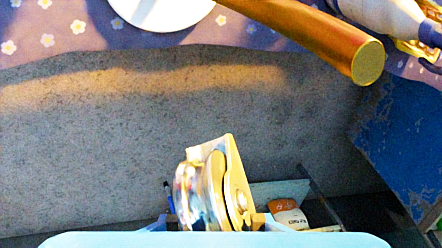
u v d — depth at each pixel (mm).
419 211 865
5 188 1534
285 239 129
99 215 1784
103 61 1039
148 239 155
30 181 1515
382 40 293
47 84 1098
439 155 688
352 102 1159
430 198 785
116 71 1078
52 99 1156
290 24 99
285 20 102
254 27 323
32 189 1562
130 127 1306
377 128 1053
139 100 1194
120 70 1076
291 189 1489
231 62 1048
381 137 1040
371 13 196
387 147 1014
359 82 79
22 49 342
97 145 1374
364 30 289
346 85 1080
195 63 1057
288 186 1468
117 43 348
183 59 1043
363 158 1498
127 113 1244
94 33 334
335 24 76
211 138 1379
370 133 1115
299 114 1252
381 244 104
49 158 1408
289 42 335
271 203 1547
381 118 1005
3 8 291
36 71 1045
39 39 333
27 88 1100
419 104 731
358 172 1609
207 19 319
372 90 1009
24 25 315
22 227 1807
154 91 1162
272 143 1411
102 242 162
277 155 1482
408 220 1582
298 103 1199
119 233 168
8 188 1536
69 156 1411
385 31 200
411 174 885
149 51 1014
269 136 1373
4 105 1148
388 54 312
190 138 1375
